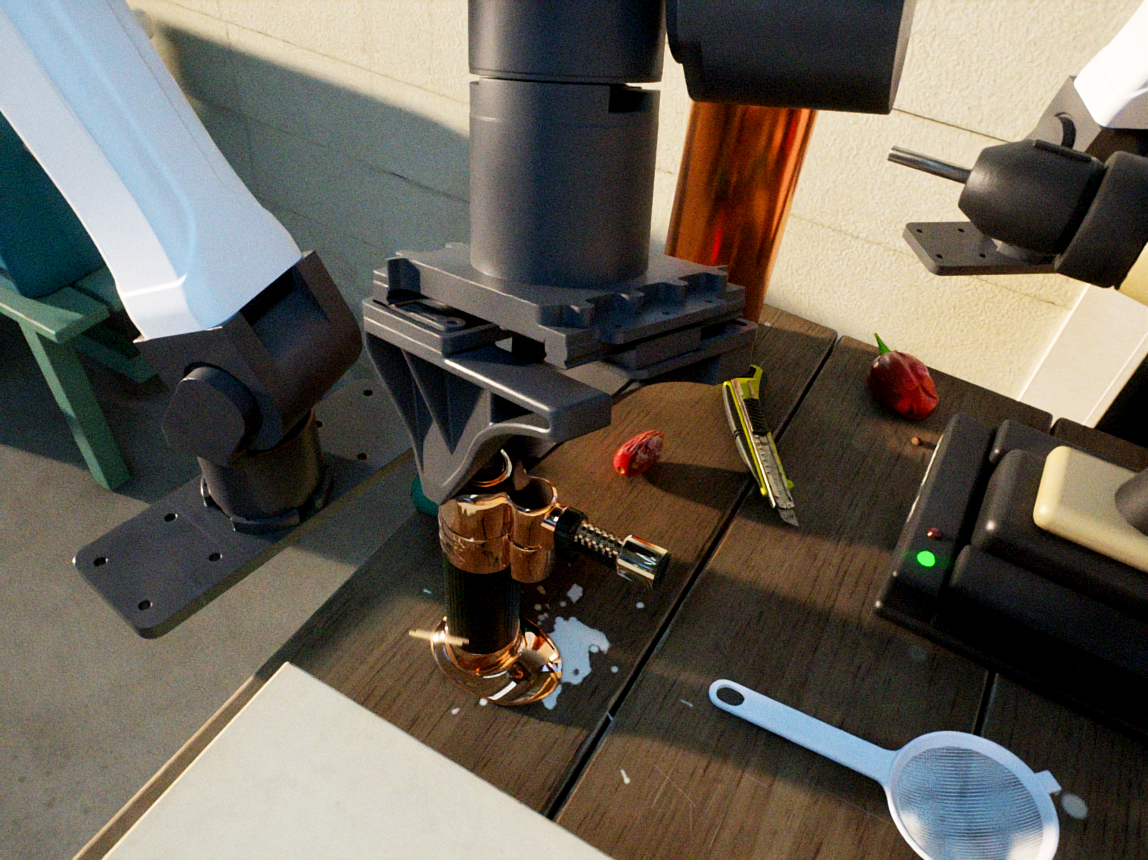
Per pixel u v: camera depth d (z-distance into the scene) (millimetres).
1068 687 425
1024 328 955
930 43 831
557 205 240
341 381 1732
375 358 295
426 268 266
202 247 348
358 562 1517
